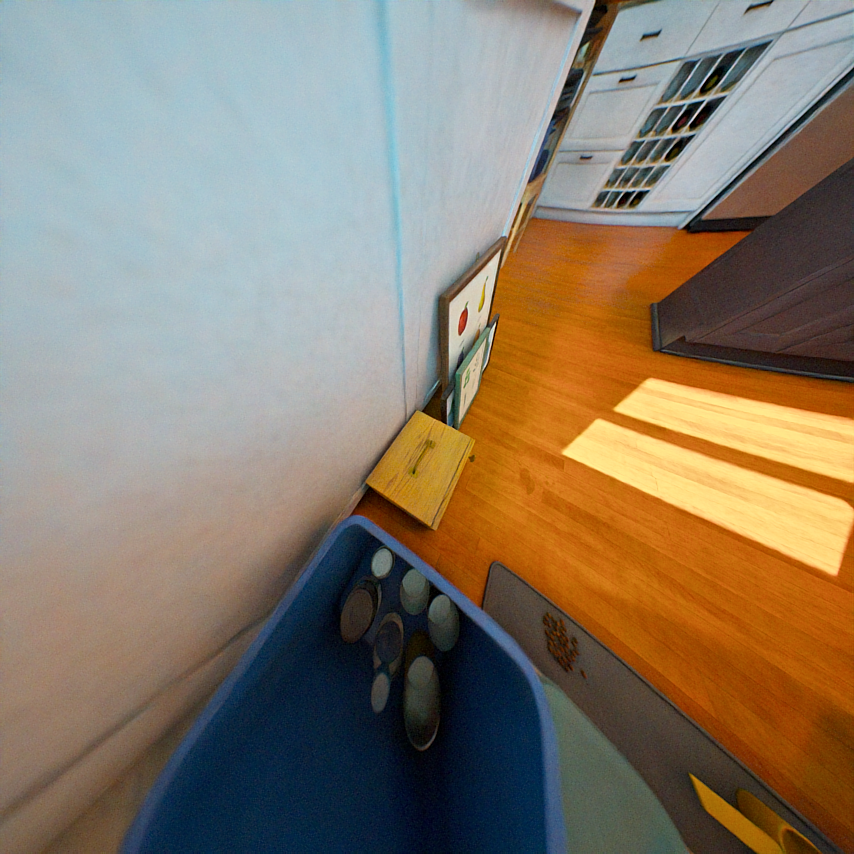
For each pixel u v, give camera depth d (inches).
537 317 57.32
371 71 6.75
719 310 44.20
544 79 17.98
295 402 8.72
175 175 4.49
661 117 85.01
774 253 43.64
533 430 35.39
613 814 12.68
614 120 87.38
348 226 7.46
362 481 22.02
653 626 23.30
